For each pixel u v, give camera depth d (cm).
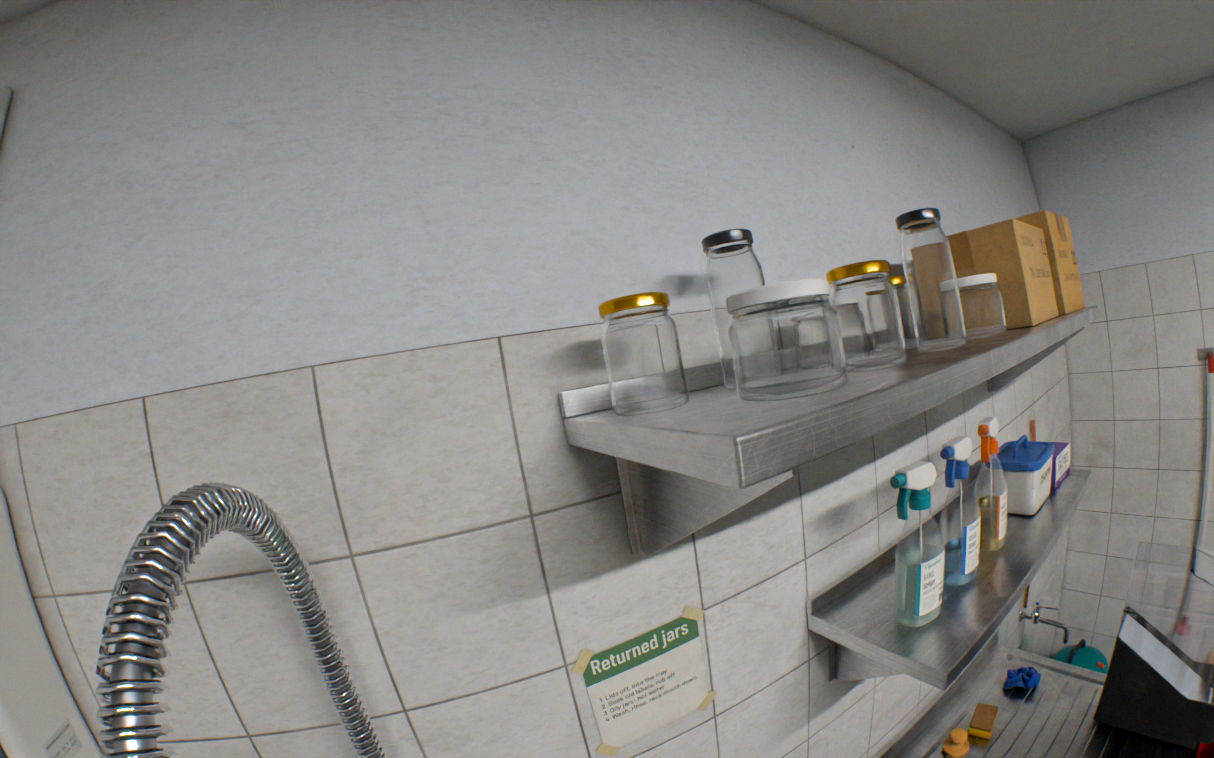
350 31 43.1
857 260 73.7
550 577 49.4
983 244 57.4
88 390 30.7
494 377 48.5
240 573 36.5
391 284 44.9
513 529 48.2
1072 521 133.2
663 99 59.6
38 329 27.8
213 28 35.9
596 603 51.3
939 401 32.2
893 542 73.8
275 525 27.4
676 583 55.6
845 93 78.2
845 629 57.4
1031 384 110.7
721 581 58.4
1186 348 85.9
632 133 57.2
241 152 38.4
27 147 25.6
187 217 36.0
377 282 44.3
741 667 59.3
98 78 29.6
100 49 29.1
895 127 85.2
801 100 71.9
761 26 70.1
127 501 31.8
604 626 51.5
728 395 44.3
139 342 33.6
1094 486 124.2
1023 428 106.0
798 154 69.8
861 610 60.8
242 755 33.0
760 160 65.9
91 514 29.7
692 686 55.7
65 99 27.6
